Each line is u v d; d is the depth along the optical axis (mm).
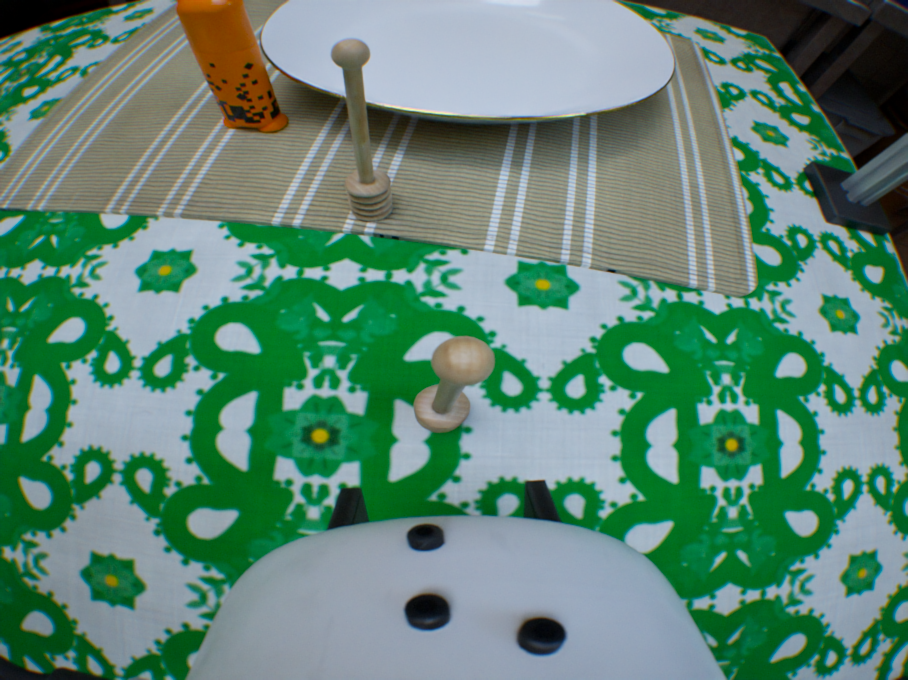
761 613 172
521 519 67
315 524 174
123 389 185
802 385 211
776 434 201
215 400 187
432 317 207
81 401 181
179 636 151
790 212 250
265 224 215
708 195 242
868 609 172
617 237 225
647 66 232
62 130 229
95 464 172
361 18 255
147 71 252
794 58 646
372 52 248
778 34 611
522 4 270
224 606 56
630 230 227
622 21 248
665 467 193
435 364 90
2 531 155
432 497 182
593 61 258
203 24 147
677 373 207
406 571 52
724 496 190
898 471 200
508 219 223
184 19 144
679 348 212
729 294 222
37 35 285
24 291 195
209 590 160
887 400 213
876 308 233
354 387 194
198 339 195
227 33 155
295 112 240
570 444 193
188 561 163
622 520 184
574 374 203
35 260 201
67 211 211
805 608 173
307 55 226
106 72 252
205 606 158
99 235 209
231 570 164
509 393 198
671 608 52
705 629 168
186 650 149
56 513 162
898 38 868
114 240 208
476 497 183
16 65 265
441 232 218
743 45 328
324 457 184
